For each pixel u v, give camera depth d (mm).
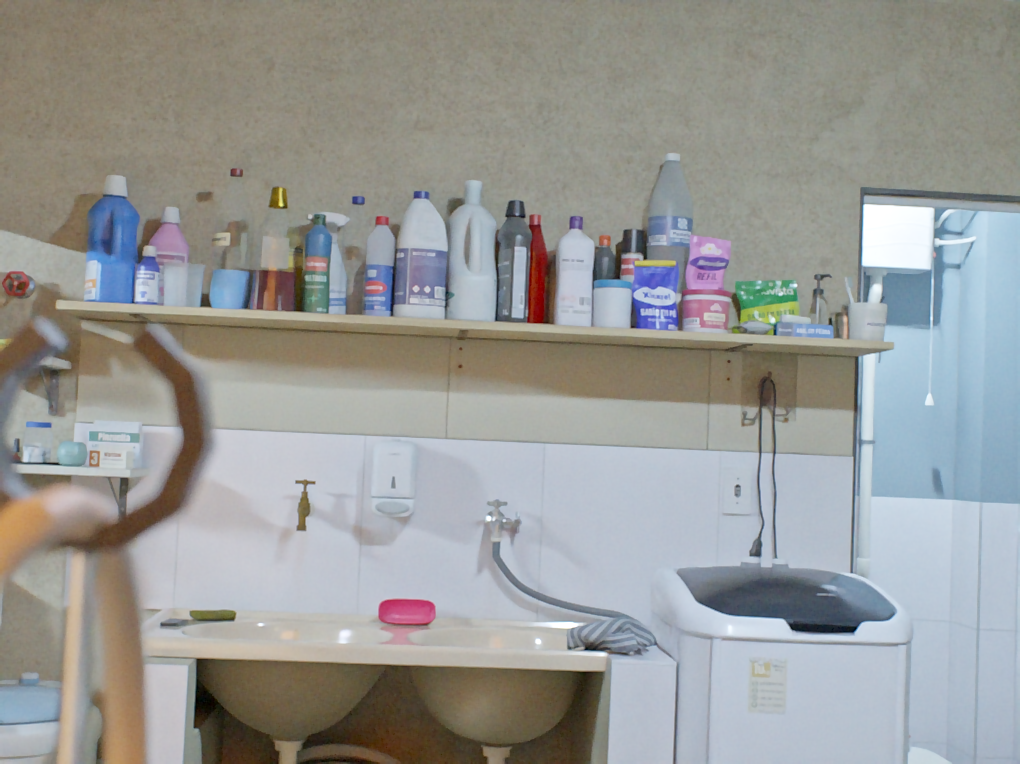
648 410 3587
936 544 4652
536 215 3518
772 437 3605
